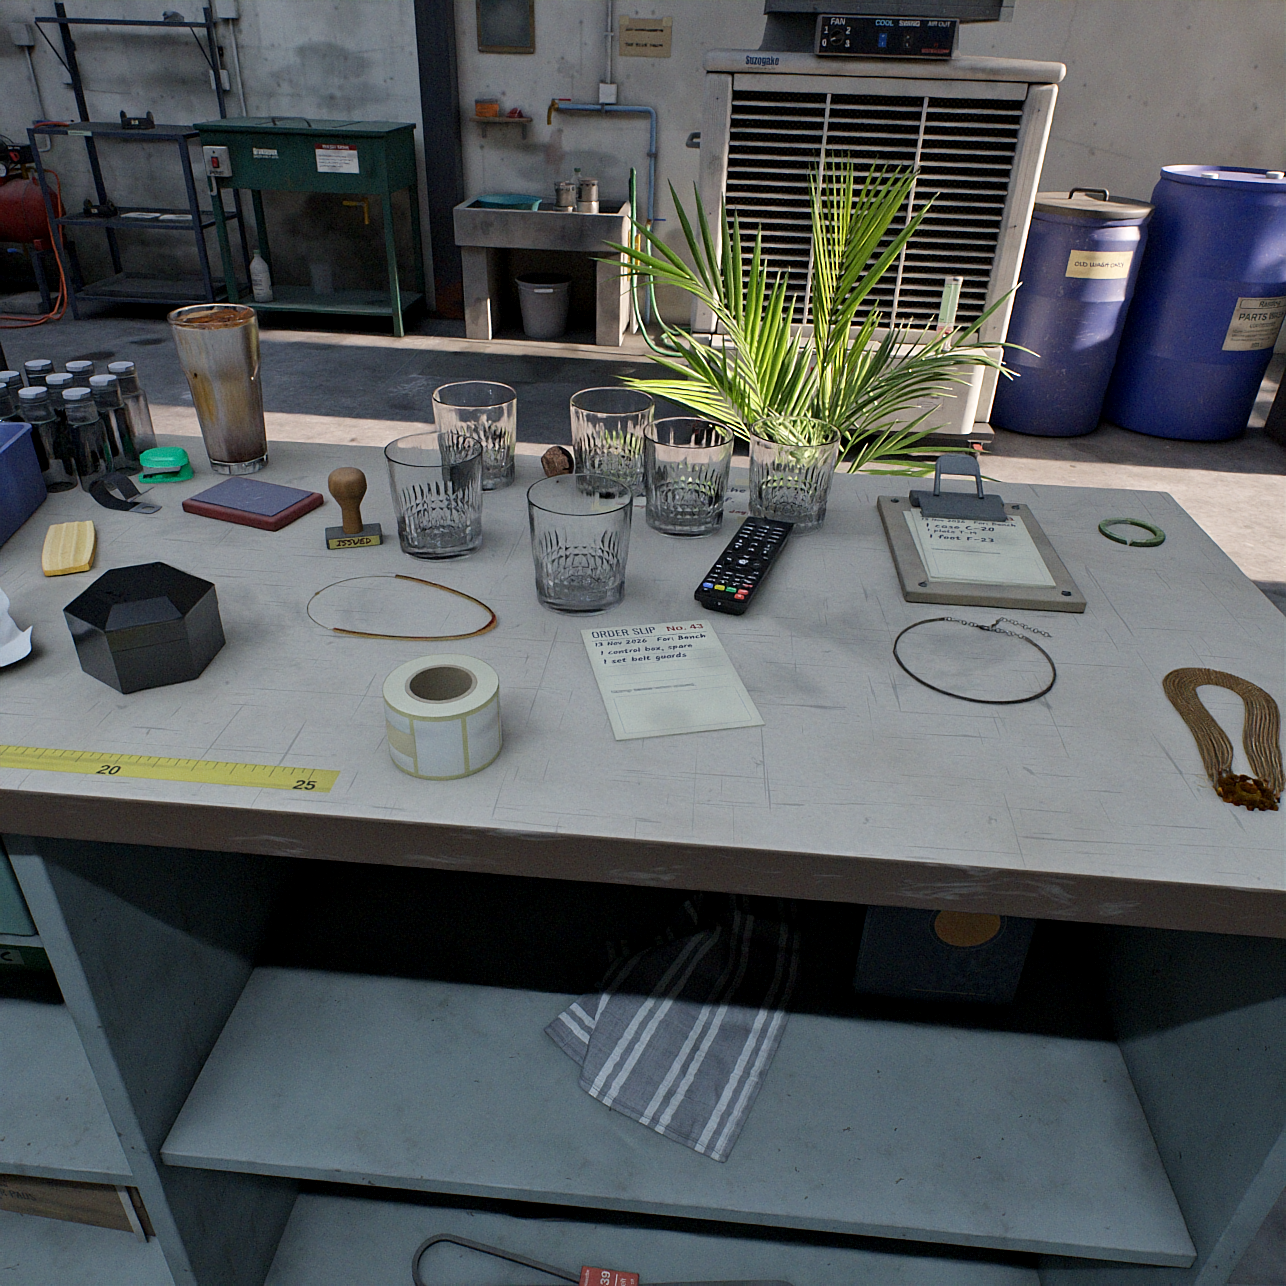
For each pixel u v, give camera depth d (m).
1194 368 3.823
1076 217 3.573
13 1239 1.179
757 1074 0.966
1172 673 0.774
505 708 0.713
